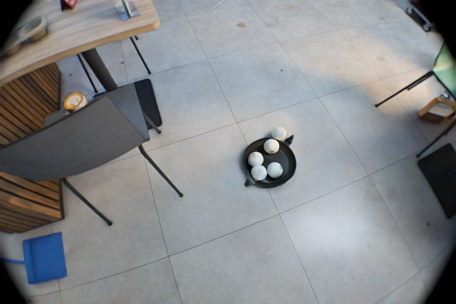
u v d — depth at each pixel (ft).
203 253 3.411
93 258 3.339
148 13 2.137
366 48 5.481
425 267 3.230
